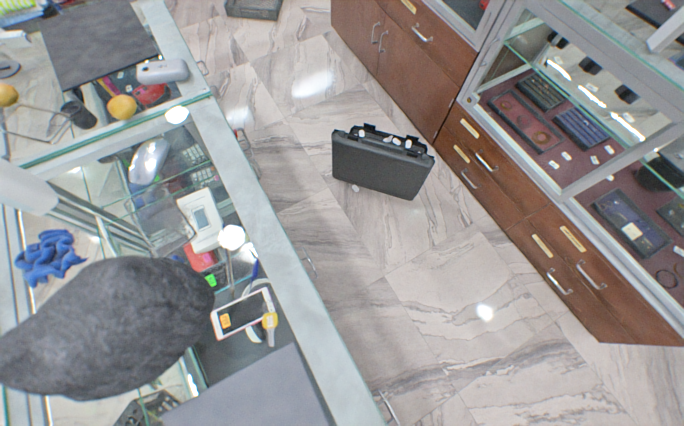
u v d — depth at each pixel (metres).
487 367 1.288
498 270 1.458
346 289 1.421
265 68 2.013
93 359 0.314
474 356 1.305
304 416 0.418
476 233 1.536
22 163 0.601
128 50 0.716
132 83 1.366
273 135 1.787
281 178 1.667
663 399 1.240
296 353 0.450
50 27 0.749
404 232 1.538
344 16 1.858
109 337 0.318
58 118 1.839
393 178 1.357
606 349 1.317
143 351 0.360
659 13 0.763
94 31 0.743
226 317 0.704
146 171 0.564
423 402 1.236
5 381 0.293
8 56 2.058
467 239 1.523
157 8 0.799
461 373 1.279
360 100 1.899
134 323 0.332
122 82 1.368
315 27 2.181
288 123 1.825
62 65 0.695
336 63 2.032
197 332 0.442
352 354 1.308
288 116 1.846
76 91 0.954
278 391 0.430
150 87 0.931
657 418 1.213
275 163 1.707
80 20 0.760
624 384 1.262
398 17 1.417
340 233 1.536
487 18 1.012
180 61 0.672
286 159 1.718
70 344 0.307
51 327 0.312
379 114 1.852
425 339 1.333
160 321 0.362
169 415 0.418
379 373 1.278
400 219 1.567
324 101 1.895
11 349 0.296
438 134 1.598
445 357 1.303
